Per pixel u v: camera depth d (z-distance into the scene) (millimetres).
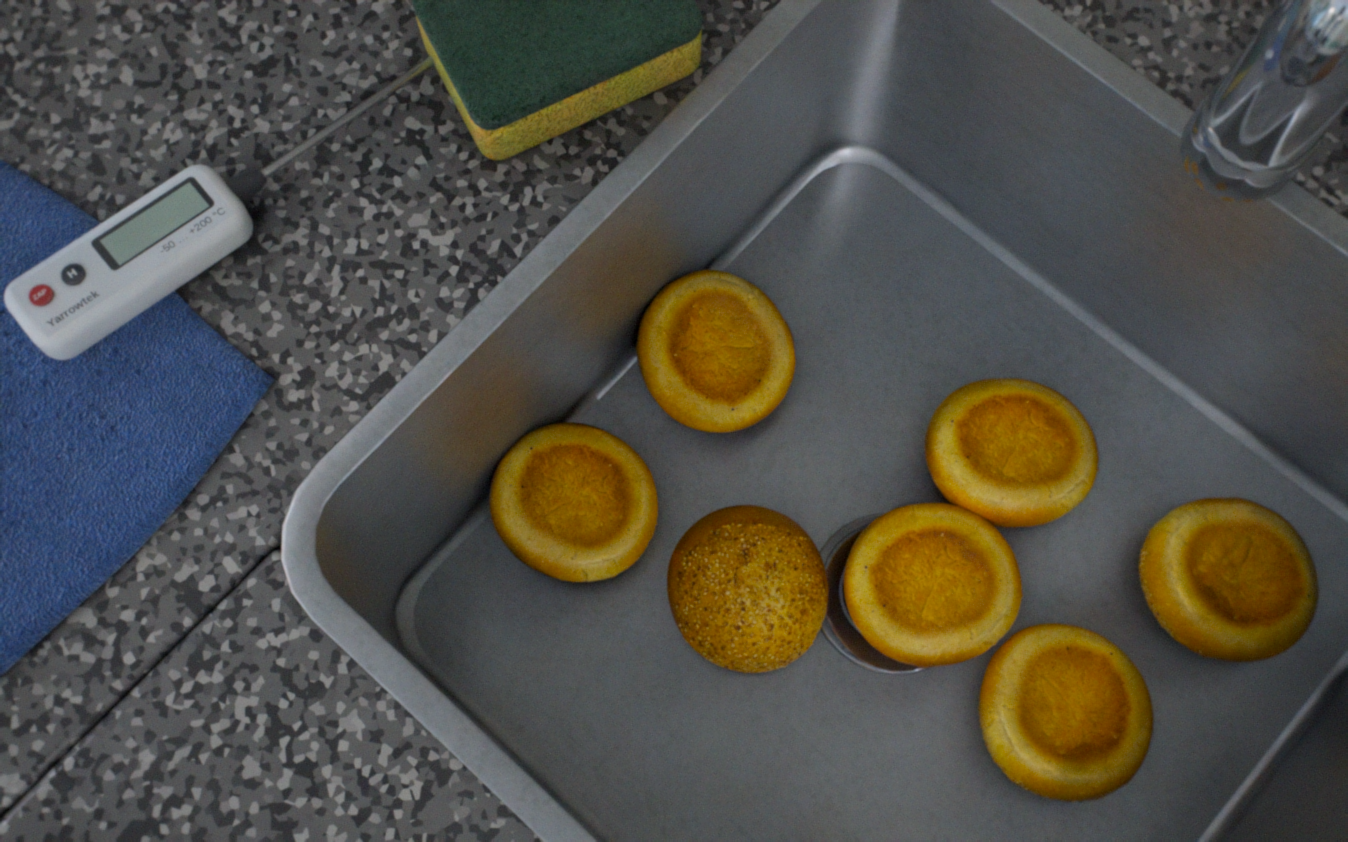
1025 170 661
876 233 731
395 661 511
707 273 681
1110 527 686
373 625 589
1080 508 688
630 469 661
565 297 586
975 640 638
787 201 736
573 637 673
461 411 580
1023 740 617
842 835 646
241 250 559
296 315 551
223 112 576
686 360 672
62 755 507
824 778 653
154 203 544
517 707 664
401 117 575
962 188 712
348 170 569
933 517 650
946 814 648
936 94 666
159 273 536
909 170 735
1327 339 601
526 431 669
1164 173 592
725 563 646
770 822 648
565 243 557
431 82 580
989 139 663
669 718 662
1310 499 689
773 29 583
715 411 671
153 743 505
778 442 699
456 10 552
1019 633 644
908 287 722
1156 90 573
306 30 587
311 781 501
